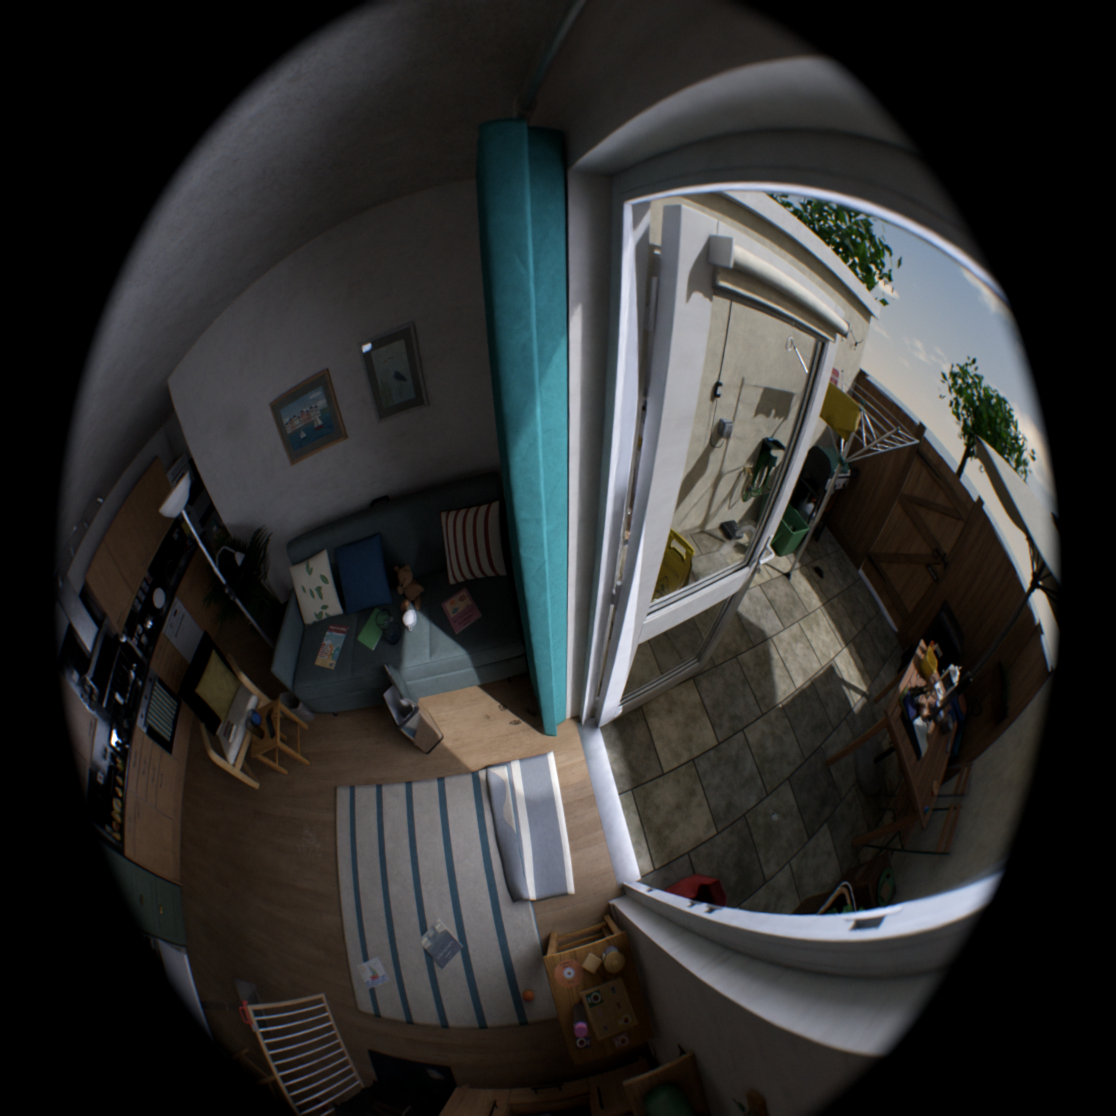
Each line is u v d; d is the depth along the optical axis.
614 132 0.174
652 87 0.086
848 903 0.261
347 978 0.733
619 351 0.537
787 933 0.202
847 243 2.046
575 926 1.148
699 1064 0.197
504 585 1.934
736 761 1.610
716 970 0.284
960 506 0.835
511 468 0.660
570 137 0.259
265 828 1.163
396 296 1.145
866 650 1.906
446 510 1.852
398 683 1.405
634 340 0.542
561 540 0.891
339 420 1.428
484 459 1.959
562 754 1.741
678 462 0.704
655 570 0.958
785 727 1.679
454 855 1.364
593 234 0.415
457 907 1.184
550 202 0.350
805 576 2.494
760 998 0.149
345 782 1.536
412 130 0.316
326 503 1.735
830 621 2.153
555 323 0.512
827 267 1.111
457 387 1.601
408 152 0.429
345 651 1.632
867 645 1.934
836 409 1.290
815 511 2.478
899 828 0.632
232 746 1.135
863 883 0.652
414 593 1.796
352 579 1.719
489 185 0.288
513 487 0.693
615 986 0.673
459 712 1.895
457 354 1.476
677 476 0.733
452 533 1.827
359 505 1.850
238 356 0.837
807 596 2.344
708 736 1.736
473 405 1.703
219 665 1.300
